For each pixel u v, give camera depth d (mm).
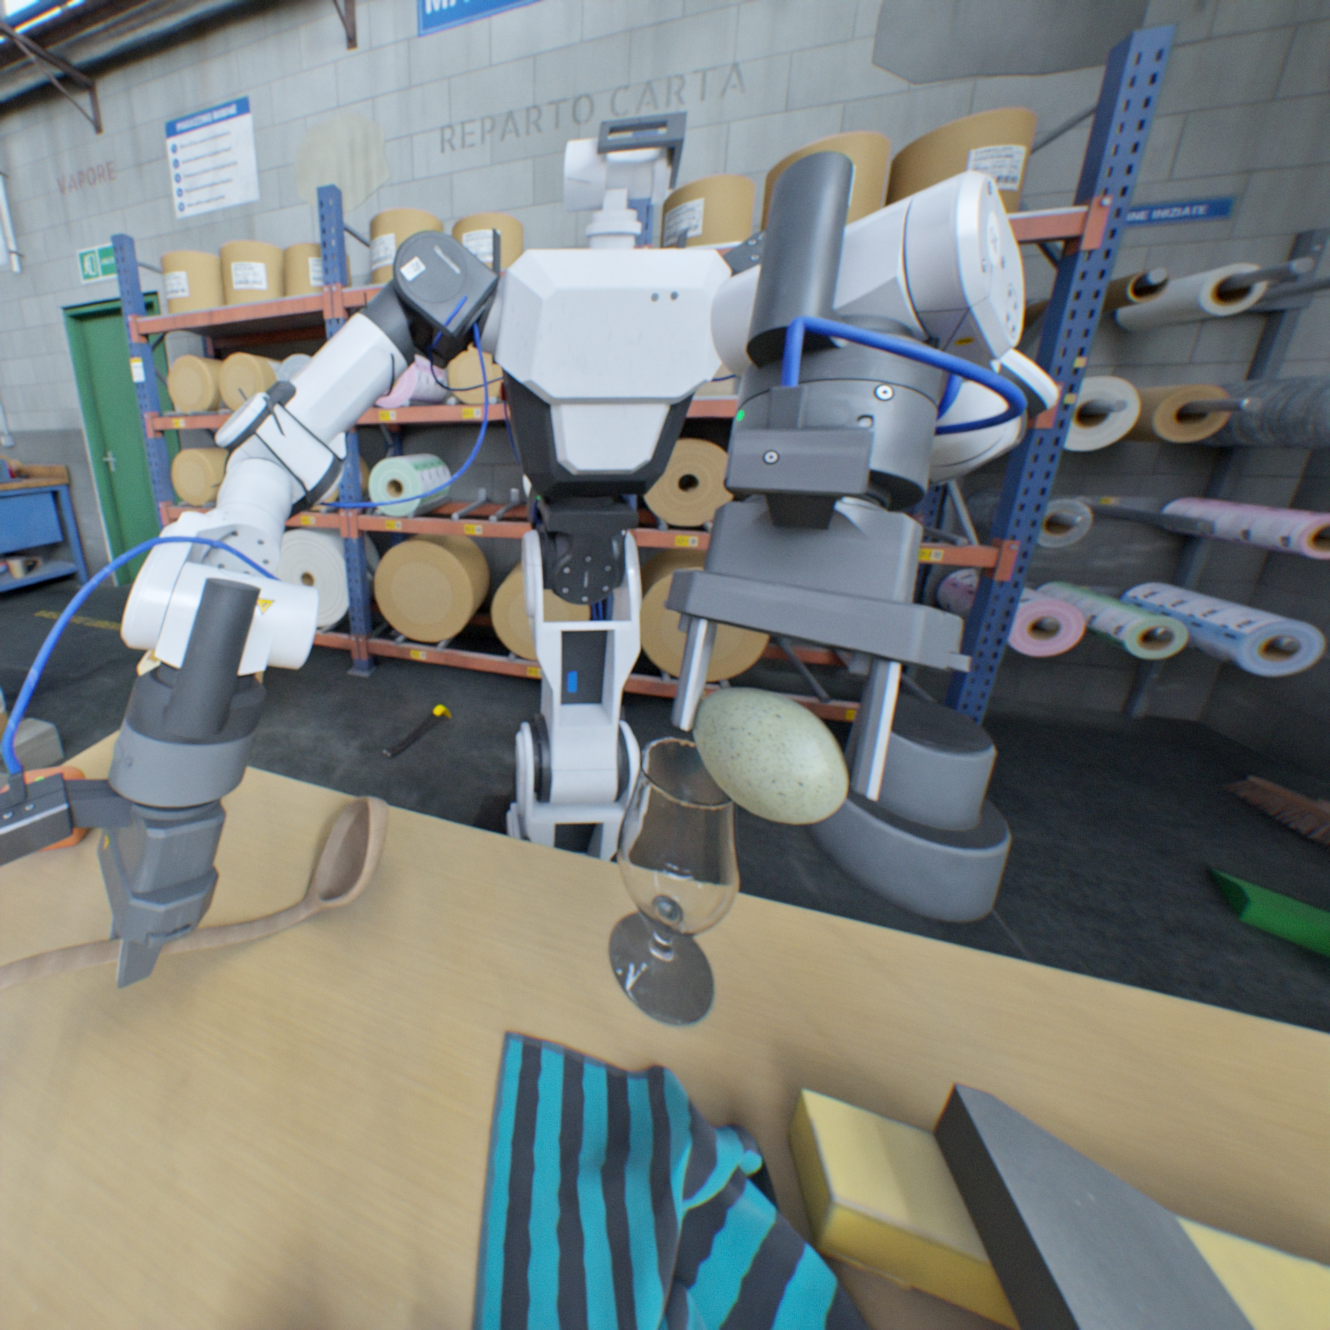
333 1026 293
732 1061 272
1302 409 1195
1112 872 1122
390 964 329
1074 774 1451
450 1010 301
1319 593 1405
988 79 1478
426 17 1957
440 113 2035
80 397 3173
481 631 2599
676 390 512
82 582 3529
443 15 1935
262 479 444
